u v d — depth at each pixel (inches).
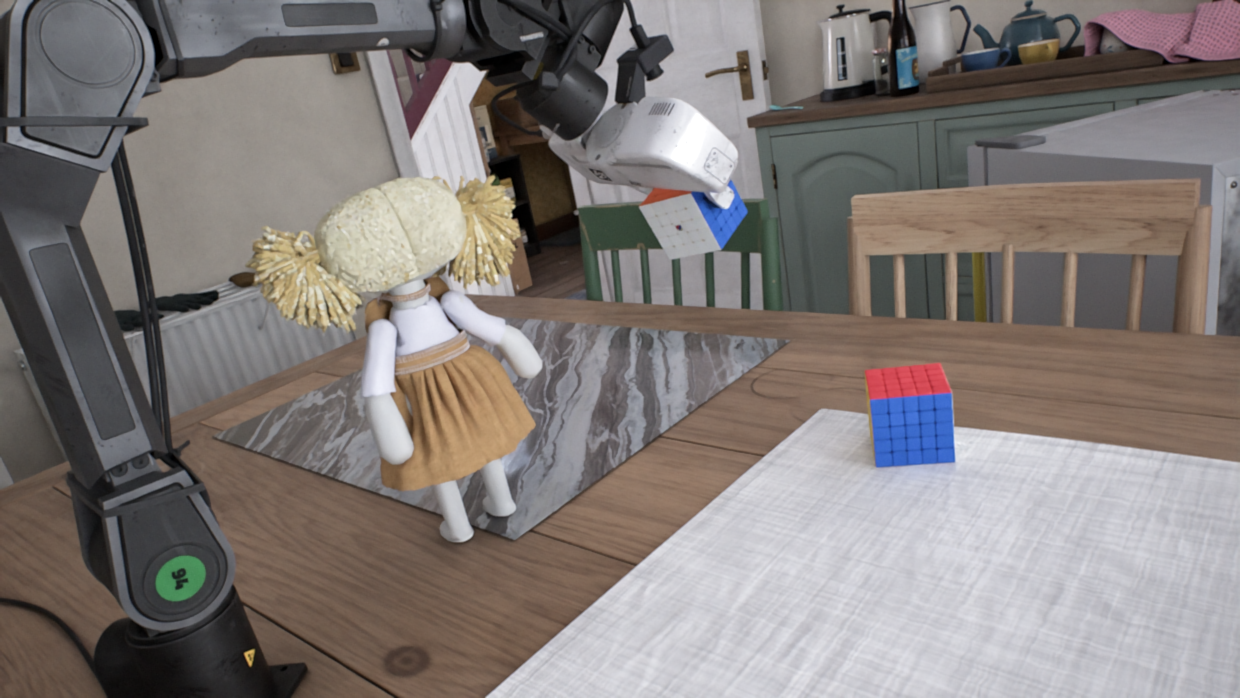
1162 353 30.61
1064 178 47.07
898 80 81.32
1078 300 48.51
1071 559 20.76
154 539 17.93
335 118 94.24
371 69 96.50
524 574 24.85
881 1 95.72
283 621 24.90
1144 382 28.80
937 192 39.53
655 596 22.51
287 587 26.69
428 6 21.80
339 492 32.66
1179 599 18.80
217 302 73.69
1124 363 30.43
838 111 84.51
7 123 15.34
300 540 29.52
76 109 16.02
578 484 29.39
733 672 19.28
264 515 31.98
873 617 20.13
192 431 42.91
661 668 19.85
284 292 22.55
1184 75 65.40
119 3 16.37
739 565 23.12
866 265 42.91
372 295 99.89
